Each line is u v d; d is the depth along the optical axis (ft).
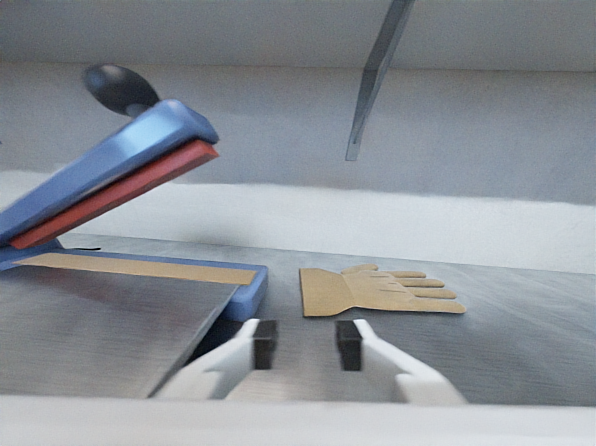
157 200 1.300
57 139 1.142
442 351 0.580
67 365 0.341
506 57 0.727
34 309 0.469
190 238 1.450
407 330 0.657
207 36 0.705
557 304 0.864
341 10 0.568
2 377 0.316
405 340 0.614
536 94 0.837
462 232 1.216
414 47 0.702
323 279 0.899
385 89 0.876
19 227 0.576
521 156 0.966
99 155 0.429
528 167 0.989
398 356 0.186
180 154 0.444
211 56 0.822
